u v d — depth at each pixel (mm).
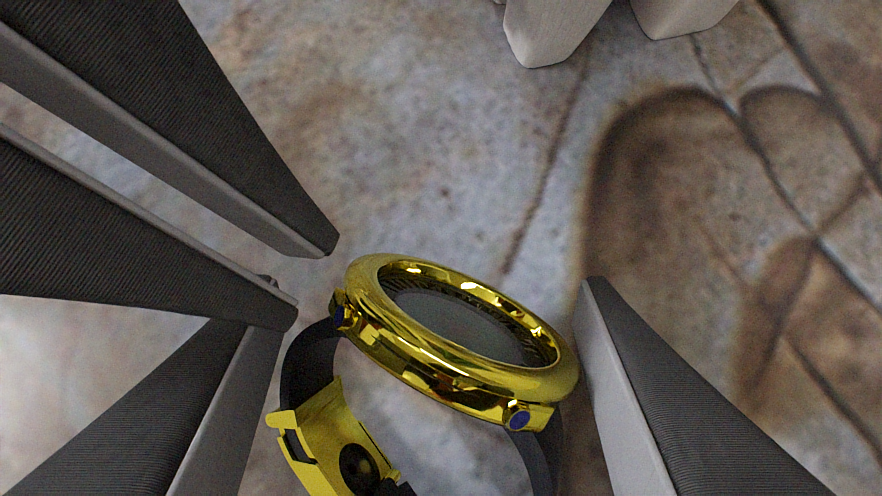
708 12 179
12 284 51
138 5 56
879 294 169
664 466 67
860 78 190
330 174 170
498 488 148
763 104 185
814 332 165
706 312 165
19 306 155
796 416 158
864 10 198
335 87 178
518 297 163
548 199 172
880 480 154
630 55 187
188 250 63
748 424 72
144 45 57
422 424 152
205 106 62
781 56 191
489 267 165
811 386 160
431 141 175
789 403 159
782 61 190
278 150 171
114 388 150
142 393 76
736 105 184
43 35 51
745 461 67
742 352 162
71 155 167
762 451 68
